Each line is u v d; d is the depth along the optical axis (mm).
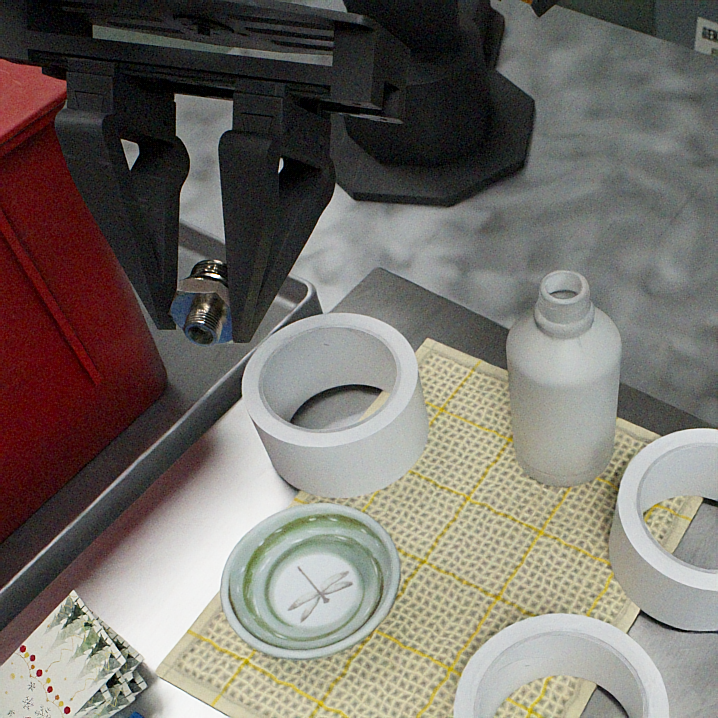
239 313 354
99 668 451
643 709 418
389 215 788
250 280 344
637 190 800
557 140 833
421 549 517
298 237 358
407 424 514
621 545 475
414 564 512
